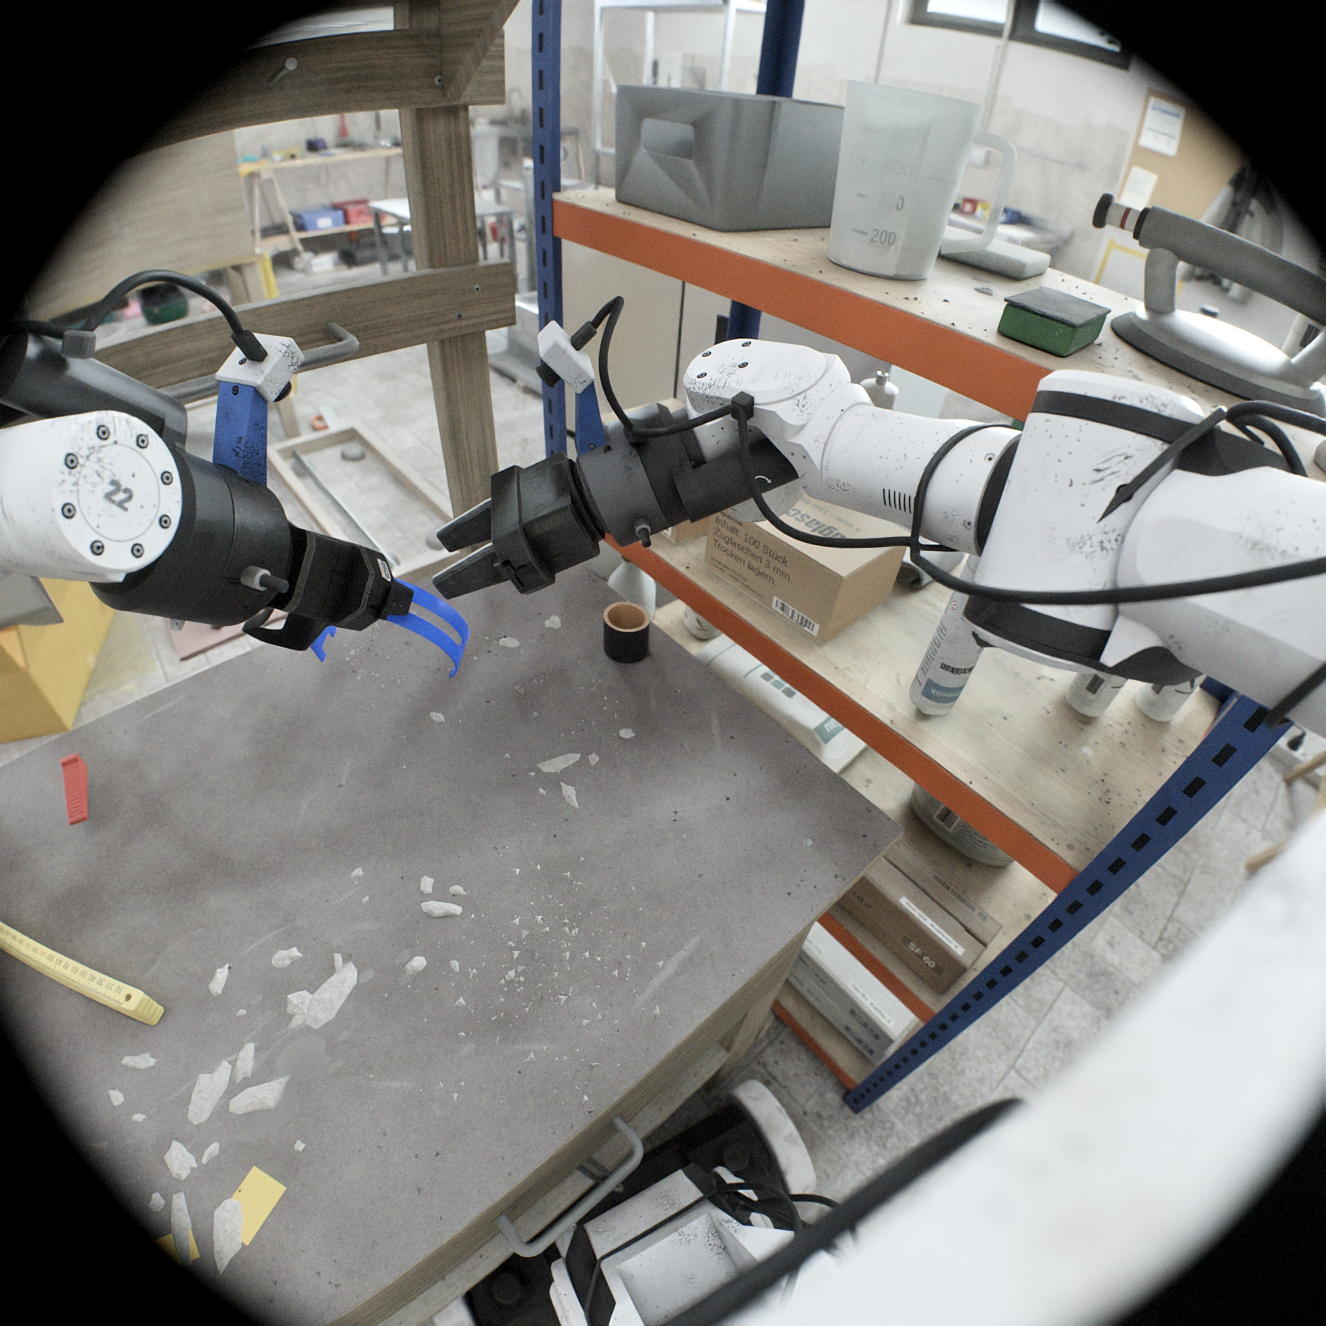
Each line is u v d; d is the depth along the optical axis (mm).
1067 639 298
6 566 250
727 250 586
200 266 2131
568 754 694
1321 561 173
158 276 265
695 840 636
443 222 637
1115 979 1381
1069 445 280
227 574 327
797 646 774
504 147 5196
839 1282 53
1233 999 68
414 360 3453
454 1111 457
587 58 5434
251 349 329
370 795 639
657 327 1561
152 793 612
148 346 508
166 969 499
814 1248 113
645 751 707
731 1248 463
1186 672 285
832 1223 117
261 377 335
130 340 495
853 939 924
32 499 213
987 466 341
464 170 618
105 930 512
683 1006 528
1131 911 1503
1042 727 715
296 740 676
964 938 827
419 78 522
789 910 594
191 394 500
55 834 566
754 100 557
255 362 339
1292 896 80
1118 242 3415
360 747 678
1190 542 245
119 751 642
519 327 3274
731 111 558
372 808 629
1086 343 473
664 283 1484
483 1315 762
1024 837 621
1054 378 286
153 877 553
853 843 649
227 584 331
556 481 490
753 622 798
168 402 302
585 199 724
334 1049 477
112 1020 462
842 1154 1120
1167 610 257
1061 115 3279
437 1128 448
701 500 451
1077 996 1350
